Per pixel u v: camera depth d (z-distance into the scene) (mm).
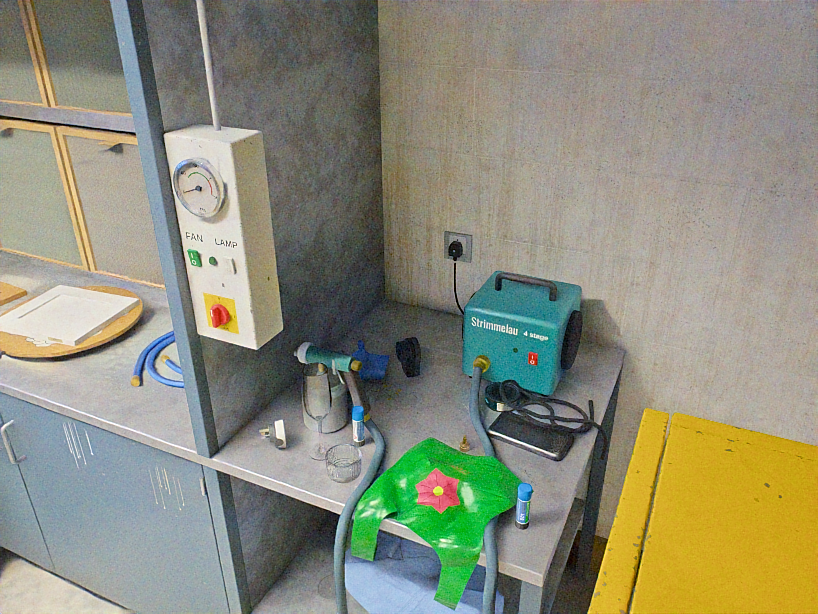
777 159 1510
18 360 1834
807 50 1402
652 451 516
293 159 1542
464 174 1851
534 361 1608
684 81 1524
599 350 1859
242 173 1154
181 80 1188
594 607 394
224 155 1128
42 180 2217
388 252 2069
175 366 1766
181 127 1210
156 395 1685
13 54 2029
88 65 1923
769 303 1648
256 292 1257
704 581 407
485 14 1649
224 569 1665
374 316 2041
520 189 1800
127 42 1085
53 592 2196
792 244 1570
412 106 1833
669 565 418
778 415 1756
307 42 1504
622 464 2028
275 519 1855
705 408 1836
